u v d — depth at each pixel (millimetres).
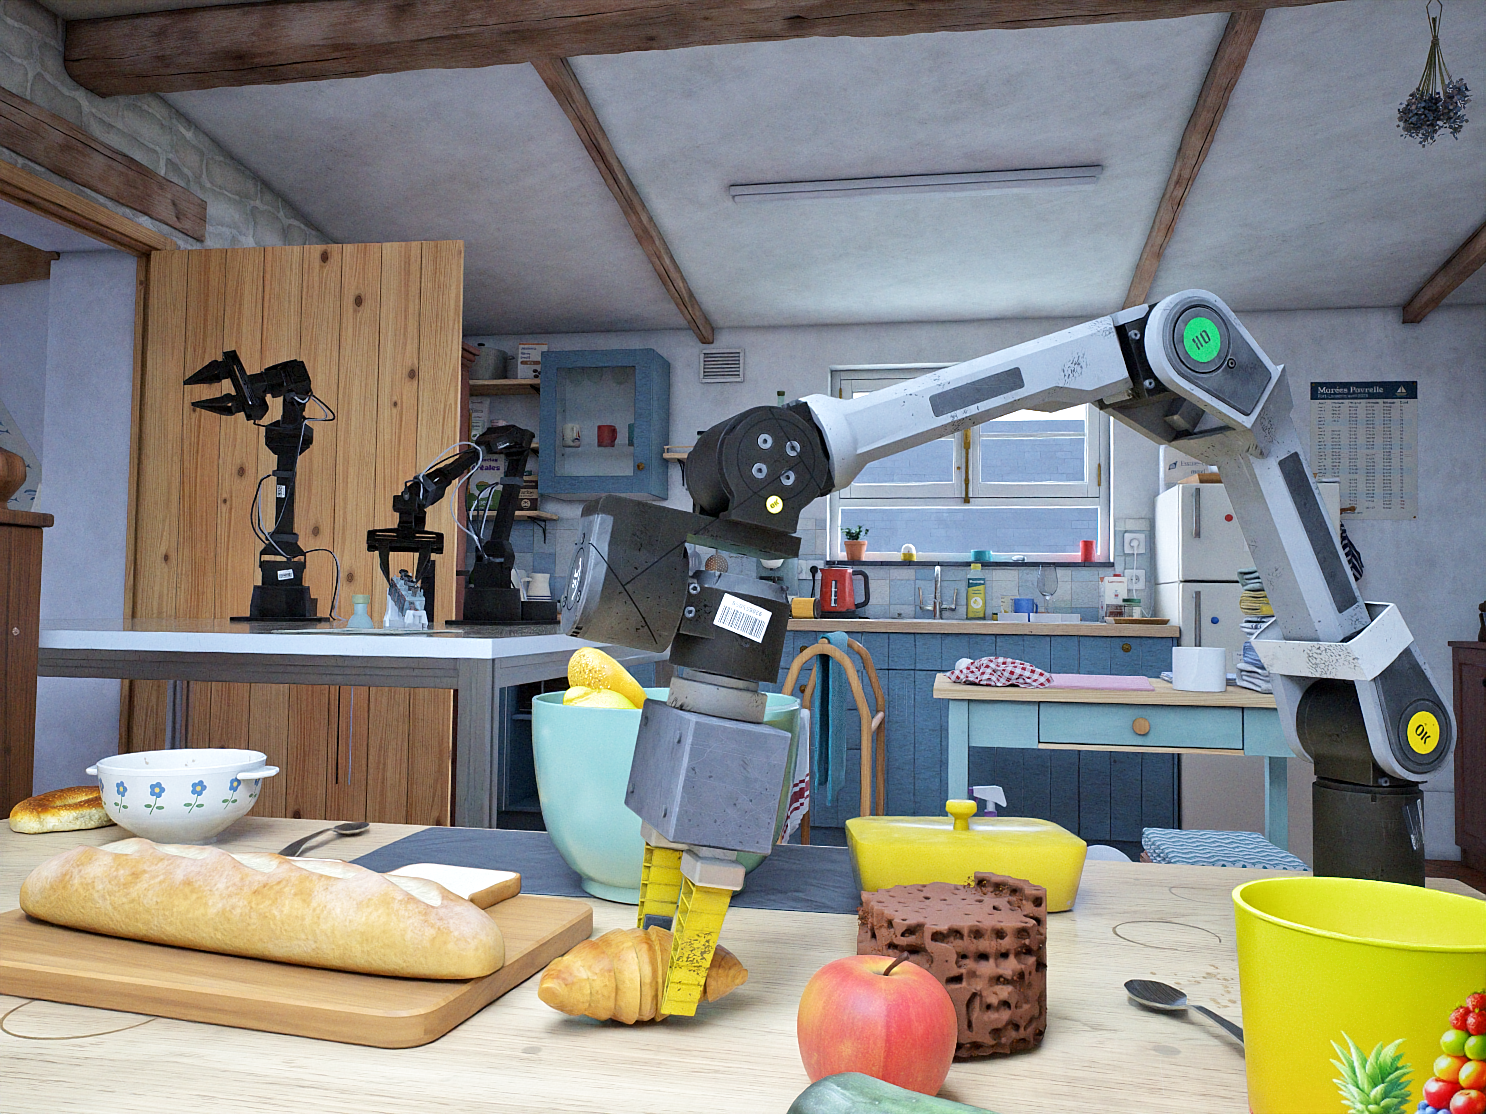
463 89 3358
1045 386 659
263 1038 563
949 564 4902
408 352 3268
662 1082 517
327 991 578
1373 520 4633
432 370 3255
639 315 5048
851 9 2715
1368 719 713
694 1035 574
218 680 1728
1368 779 725
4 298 3777
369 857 957
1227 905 841
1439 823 4525
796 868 937
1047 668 4275
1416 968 310
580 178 3856
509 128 3561
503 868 924
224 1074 520
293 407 2471
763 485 590
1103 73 3165
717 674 622
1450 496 4585
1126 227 4058
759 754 570
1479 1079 309
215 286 3368
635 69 3228
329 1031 558
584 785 795
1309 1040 325
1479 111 3277
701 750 560
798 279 4604
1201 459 751
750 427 589
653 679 4548
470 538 5325
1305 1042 326
